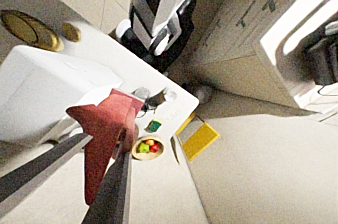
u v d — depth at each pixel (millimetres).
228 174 583
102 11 758
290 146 441
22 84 162
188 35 795
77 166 447
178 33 649
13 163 376
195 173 782
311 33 281
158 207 489
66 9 271
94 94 228
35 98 175
